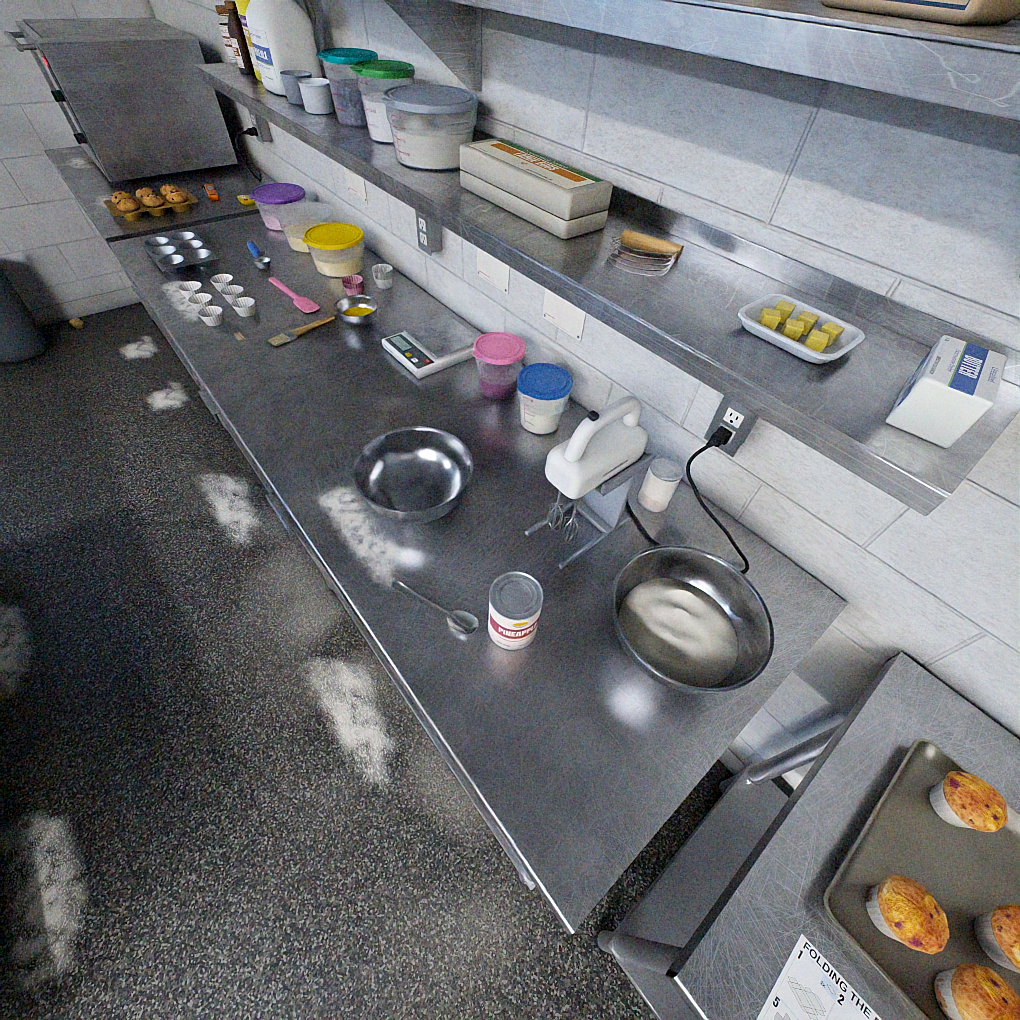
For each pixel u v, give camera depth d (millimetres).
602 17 515
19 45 1766
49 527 1995
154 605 1798
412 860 1350
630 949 960
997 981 545
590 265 756
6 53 2241
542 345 1282
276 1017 1146
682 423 1038
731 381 596
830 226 674
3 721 1522
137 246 1709
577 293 726
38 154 2490
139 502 2102
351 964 1210
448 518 999
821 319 653
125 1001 1150
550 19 560
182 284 1495
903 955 603
